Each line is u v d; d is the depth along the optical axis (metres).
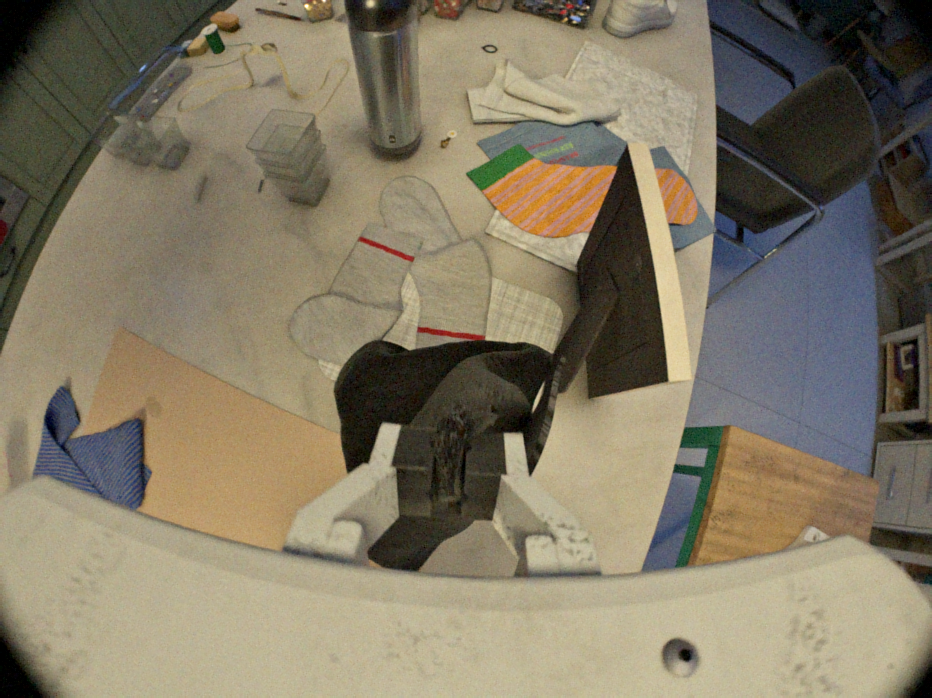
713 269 1.333
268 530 0.342
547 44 0.518
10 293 0.933
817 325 1.348
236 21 0.462
